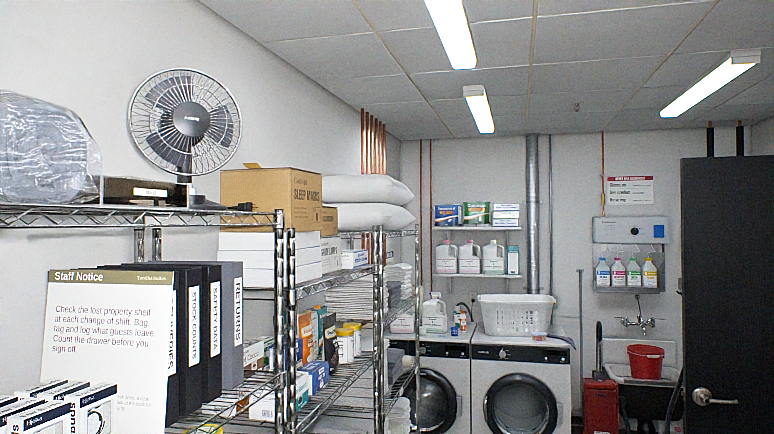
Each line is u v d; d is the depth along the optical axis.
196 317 1.088
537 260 4.461
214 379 1.151
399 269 3.061
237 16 1.916
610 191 4.414
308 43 2.209
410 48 2.280
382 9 1.861
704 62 2.507
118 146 1.427
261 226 1.543
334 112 3.116
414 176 4.812
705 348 2.389
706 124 4.124
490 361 3.790
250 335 2.119
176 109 1.146
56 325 1.019
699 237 2.399
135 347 0.973
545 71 2.642
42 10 1.202
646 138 4.357
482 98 2.952
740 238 2.361
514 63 2.505
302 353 1.848
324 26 2.019
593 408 3.747
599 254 4.426
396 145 4.702
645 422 4.049
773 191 2.334
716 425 2.375
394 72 2.643
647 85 2.926
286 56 2.379
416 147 4.811
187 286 1.060
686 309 2.408
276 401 1.355
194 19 1.769
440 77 2.740
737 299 2.361
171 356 1.009
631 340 4.332
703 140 4.257
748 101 3.335
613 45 2.257
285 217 1.521
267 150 2.277
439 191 4.757
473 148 4.689
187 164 1.215
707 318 2.388
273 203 1.533
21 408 0.764
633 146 4.379
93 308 1.003
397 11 1.879
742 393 2.353
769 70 2.647
